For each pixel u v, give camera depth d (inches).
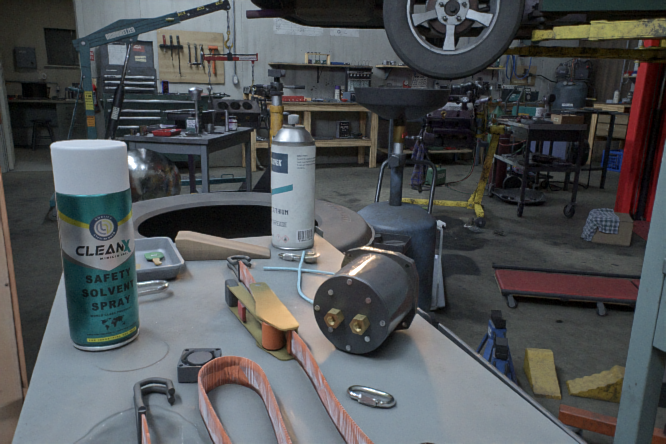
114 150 18.68
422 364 19.58
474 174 289.46
